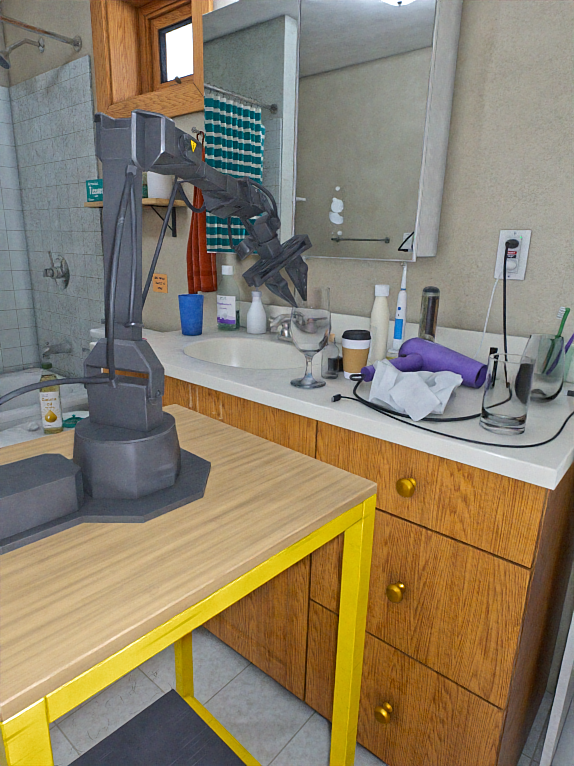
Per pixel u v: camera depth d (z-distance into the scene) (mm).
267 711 1261
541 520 747
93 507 572
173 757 894
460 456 770
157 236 2036
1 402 502
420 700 948
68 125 2278
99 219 2264
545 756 1055
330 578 1039
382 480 906
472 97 1172
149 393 591
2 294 2743
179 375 1195
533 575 779
